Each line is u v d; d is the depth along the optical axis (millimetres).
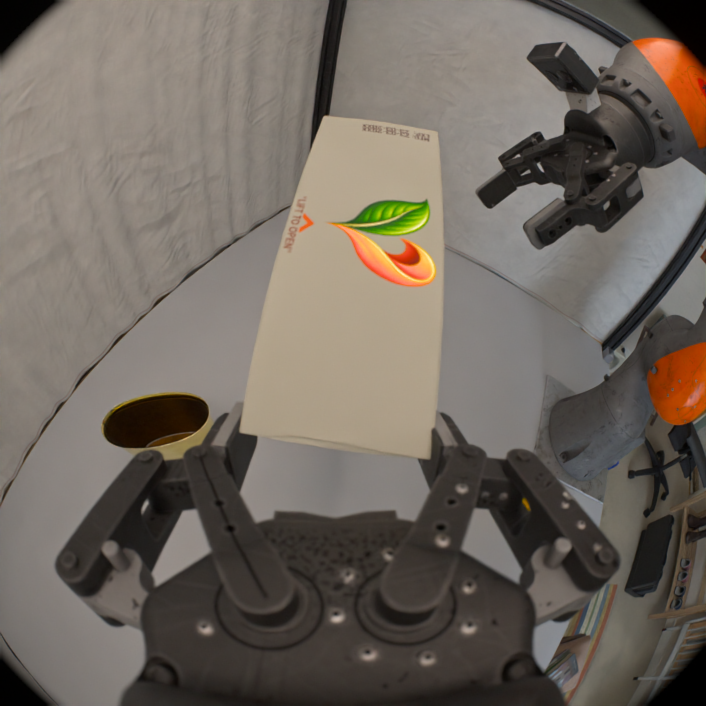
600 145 133
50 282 386
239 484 105
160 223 594
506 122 600
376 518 71
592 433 521
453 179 829
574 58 86
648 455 1492
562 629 357
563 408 636
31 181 238
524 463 85
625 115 101
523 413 677
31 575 254
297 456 563
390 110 745
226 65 438
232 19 331
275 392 112
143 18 178
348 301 121
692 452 886
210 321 710
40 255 336
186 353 651
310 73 670
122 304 606
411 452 109
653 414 1729
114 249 515
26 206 254
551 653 321
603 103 111
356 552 59
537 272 884
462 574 51
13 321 321
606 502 1283
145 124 389
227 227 830
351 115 810
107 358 608
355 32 550
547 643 341
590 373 791
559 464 596
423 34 490
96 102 257
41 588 249
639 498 1288
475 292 900
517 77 474
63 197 327
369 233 128
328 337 117
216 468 83
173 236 663
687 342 280
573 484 567
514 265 923
